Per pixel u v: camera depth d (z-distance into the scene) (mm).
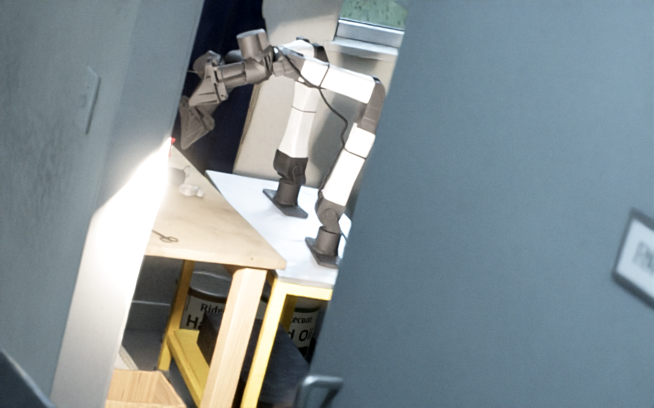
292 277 4008
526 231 1719
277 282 4001
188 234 3902
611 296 1578
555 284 1662
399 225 1959
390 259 1968
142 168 3119
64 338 3177
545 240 1687
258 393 4083
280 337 4710
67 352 3190
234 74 4068
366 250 2024
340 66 5361
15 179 3605
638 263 1541
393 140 1997
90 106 3183
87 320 3183
